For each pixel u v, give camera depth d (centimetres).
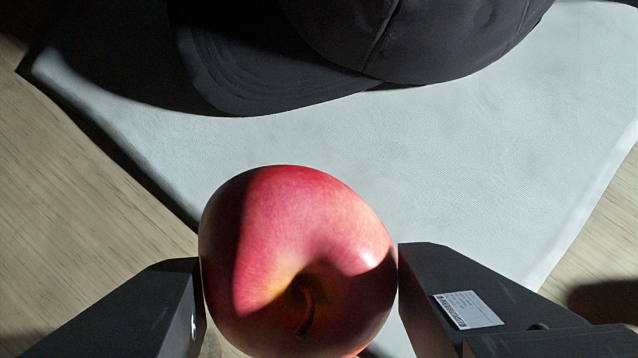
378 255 17.0
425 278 15.3
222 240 16.4
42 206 37.2
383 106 38.5
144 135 38.3
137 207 37.0
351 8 32.3
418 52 34.2
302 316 17.4
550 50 39.4
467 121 37.9
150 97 39.3
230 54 36.1
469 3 31.6
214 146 38.0
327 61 36.3
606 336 10.6
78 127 39.0
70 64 40.4
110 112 38.9
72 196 37.4
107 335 13.0
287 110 38.3
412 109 38.3
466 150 37.2
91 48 40.8
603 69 38.6
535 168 36.6
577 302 33.9
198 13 36.1
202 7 36.1
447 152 37.3
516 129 37.6
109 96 39.4
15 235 36.7
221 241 16.4
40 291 35.4
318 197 17.1
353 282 16.7
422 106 38.3
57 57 40.6
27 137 38.9
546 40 39.7
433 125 37.9
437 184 36.6
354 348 17.5
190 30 36.1
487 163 36.9
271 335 16.8
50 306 35.1
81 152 38.4
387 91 38.8
